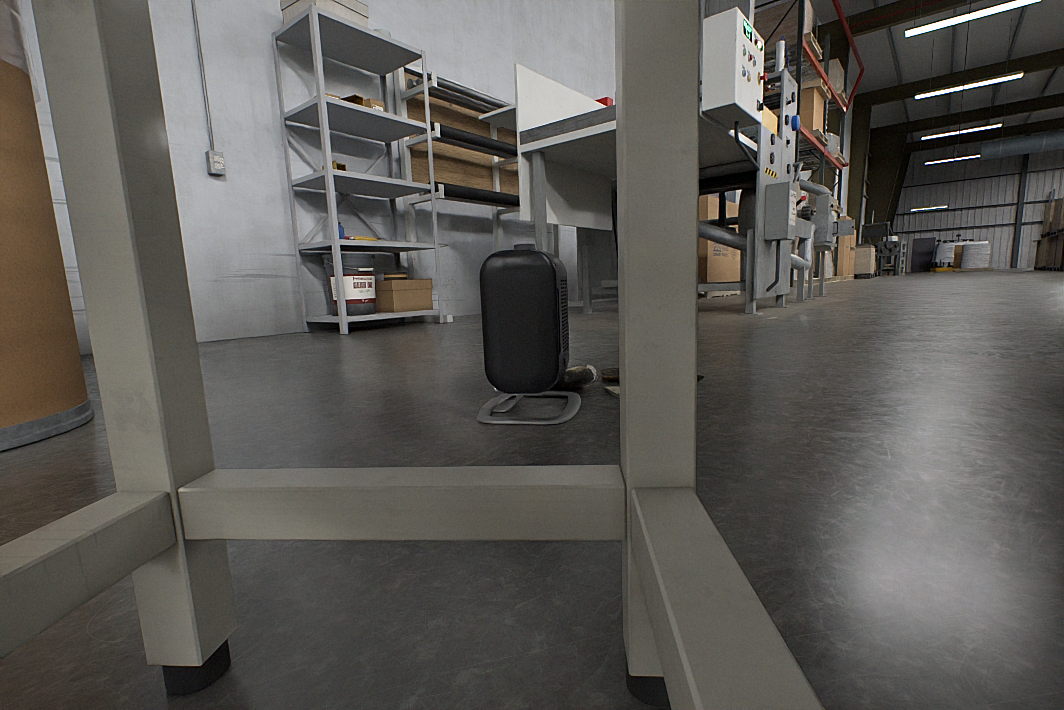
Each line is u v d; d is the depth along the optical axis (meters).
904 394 1.005
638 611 0.285
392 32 3.603
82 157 0.268
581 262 3.855
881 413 0.880
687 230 0.251
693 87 0.240
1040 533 0.469
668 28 0.237
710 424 0.856
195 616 0.310
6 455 0.844
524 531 0.285
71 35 0.259
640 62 0.240
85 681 0.334
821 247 4.931
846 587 0.401
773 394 1.050
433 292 4.050
